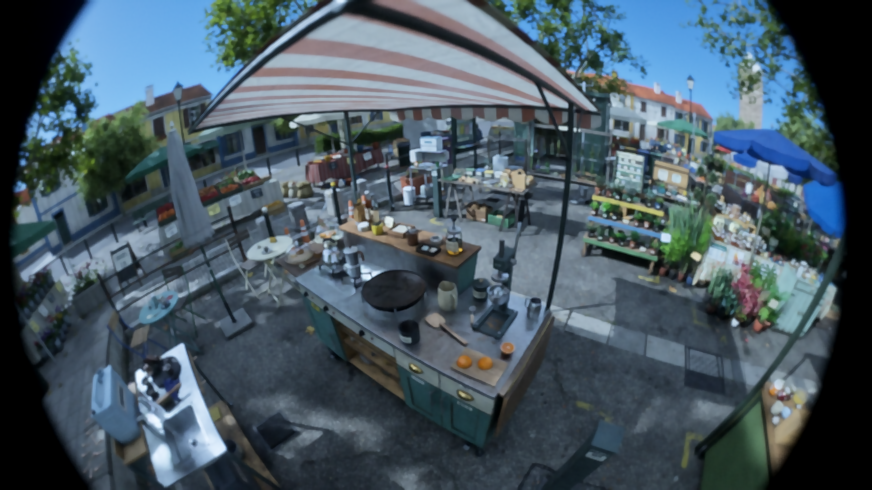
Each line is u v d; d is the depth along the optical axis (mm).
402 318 1640
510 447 1611
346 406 2013
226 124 1357
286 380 2218
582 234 4466
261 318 3007
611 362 2122
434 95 1290
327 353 2551
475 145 8048
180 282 3529
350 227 2297
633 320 2534
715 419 1142
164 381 1120
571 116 1127
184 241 2156
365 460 1580
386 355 1719
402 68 669
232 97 692
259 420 1787
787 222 1612
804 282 1045
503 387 1161
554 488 1071
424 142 5467
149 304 1964
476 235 4671
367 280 1838
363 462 1564
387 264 2128
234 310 3127
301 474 1414
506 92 1116
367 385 2215
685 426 1260
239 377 2178
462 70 699
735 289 2001
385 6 260
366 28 354
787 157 909
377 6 250
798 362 898
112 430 428
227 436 1487
